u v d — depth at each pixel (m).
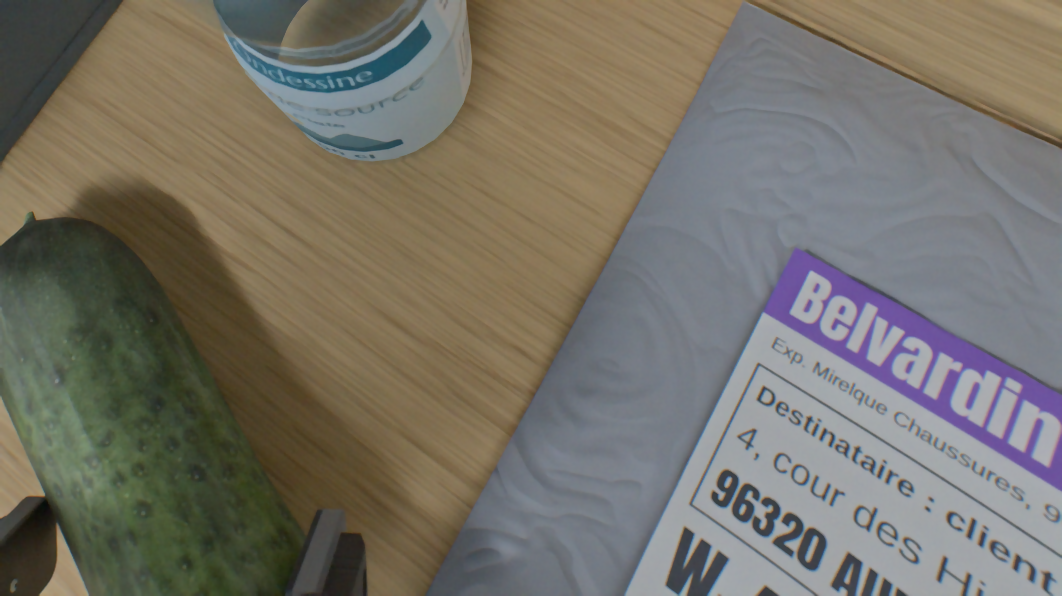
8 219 0.311
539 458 0.245
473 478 0.260
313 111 0.226
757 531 0.222
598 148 0.286
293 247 0.291
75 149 0.316
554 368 0.257
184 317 0.290
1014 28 0.230
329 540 0.219
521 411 0.264
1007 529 0.216
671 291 0.247
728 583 0.220
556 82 0.295
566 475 0.239
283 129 0.306
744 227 0.250
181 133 0.311
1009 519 0.217
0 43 0.284
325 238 0.291
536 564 0.231
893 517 0.219
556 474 0.240
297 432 0.272
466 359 0.271
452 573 0.242
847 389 0.229
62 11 0.303
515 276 0.277
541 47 0.300
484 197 0.287
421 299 0.279
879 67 0.270
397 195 0.291
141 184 0.307
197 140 0.309
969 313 0.232
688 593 0.220
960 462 0.221
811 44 0.274
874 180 0.246
